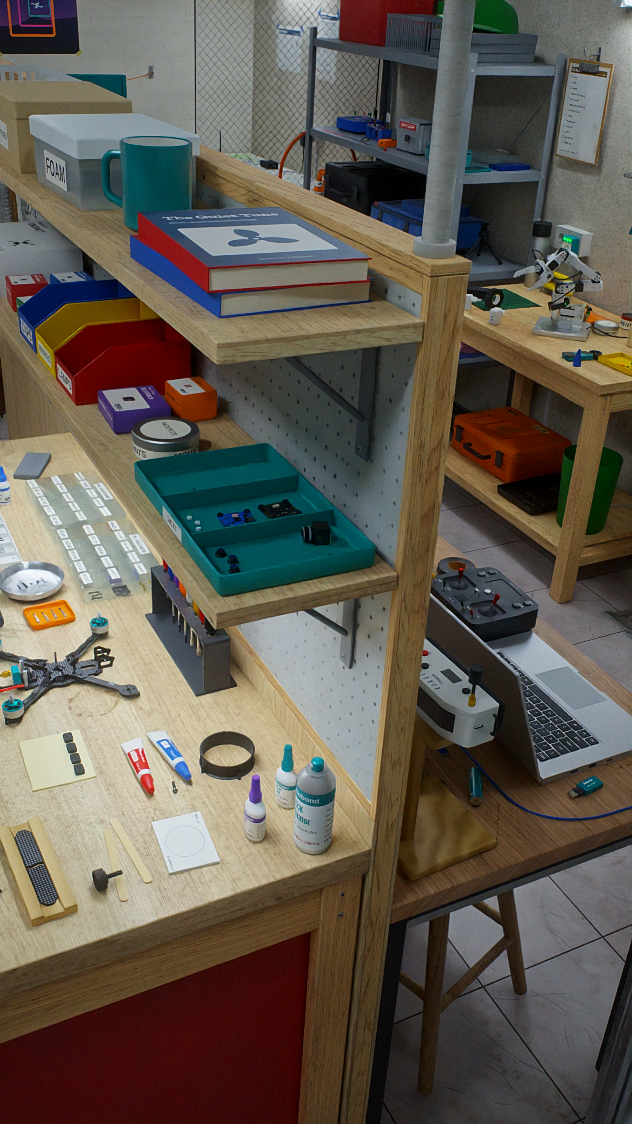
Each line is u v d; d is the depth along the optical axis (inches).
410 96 179.68
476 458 153.42
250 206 48.20
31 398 102.80
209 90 230.65
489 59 143.29
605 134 140.33
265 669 57.56
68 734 54.80
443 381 38.22
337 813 51.03
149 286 38.80
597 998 82.58
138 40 219.48
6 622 64.14
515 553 145.46
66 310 61.42
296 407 47.78
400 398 39.31
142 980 46.58
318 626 50.07
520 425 153.84
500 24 142.67
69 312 61.55
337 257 36.78
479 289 147.02
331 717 50.66
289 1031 55.19
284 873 47.51
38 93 58.27
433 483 40.30
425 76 174.69
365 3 163.10
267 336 34.27
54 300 65.28
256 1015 53.23
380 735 46.05
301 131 217.48
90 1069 49.40
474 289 146.89
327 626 49.13
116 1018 48.52
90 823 49.67
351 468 43.96
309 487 46.33
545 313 142.50
